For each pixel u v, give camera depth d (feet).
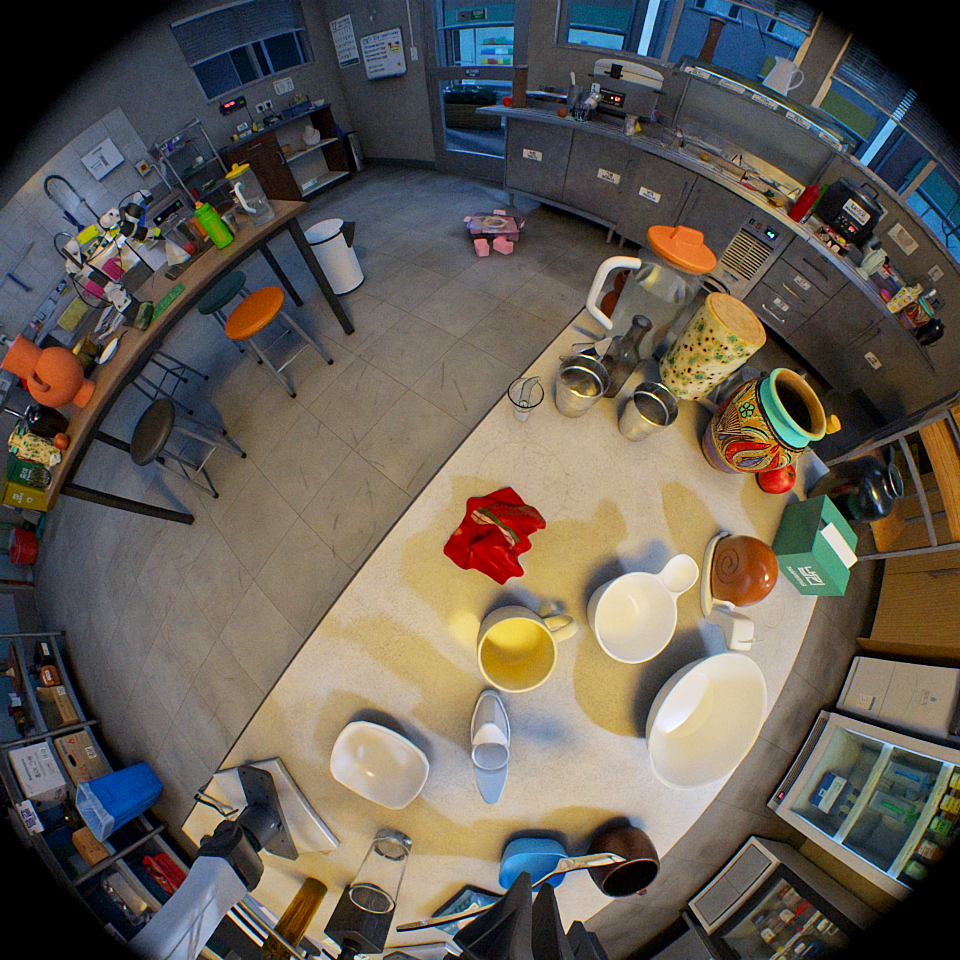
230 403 4.409
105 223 0.953
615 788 0.940
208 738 2.772
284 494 3.918
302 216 6.486
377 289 5.068
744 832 2.168
